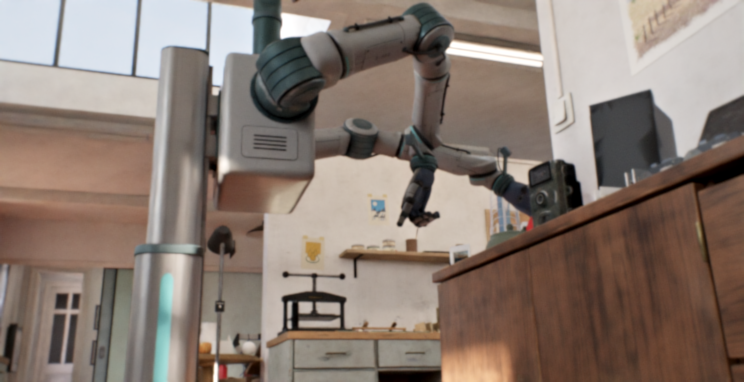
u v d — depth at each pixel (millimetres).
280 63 1116
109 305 7838
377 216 4521
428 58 1283
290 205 1359
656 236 828
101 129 5171
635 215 866
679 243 792
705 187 787
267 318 4096
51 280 11504
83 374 9504
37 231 7718
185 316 1104
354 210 4485
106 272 7934
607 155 1150
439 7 3640
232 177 1184
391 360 3597
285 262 4234
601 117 1173
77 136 5243
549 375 1019
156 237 1143
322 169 4500
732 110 901
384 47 1208
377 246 4314
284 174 1193
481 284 1243
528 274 1094
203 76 1257
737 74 1271
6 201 6676
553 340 1016
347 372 3505
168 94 1223
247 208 1372
